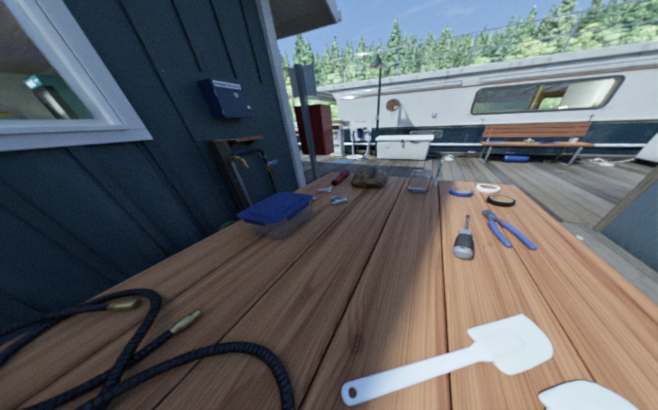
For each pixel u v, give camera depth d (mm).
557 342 217
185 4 1013
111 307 272
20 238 716
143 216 1016
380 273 327
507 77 3368
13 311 723
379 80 3762
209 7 1113
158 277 341
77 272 859
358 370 201
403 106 4282
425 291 289
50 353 230
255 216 415
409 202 600
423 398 179
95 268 895
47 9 659
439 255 363
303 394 186
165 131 1043
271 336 237
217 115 1203
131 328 259
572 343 219
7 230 690
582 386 176
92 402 170
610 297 267
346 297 285
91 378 205
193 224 1275
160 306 272
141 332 230
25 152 691
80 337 246
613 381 184
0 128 620
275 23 1868
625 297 266
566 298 268
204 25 1108
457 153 4073
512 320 237
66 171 779
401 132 4617
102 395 174
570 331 228
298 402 181
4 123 661
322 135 2059
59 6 678
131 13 839
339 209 574
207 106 1192
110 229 926
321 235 448
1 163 656
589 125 2979
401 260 355
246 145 1504
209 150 1256
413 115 4304
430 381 190
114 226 937
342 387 185
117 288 321
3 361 220
